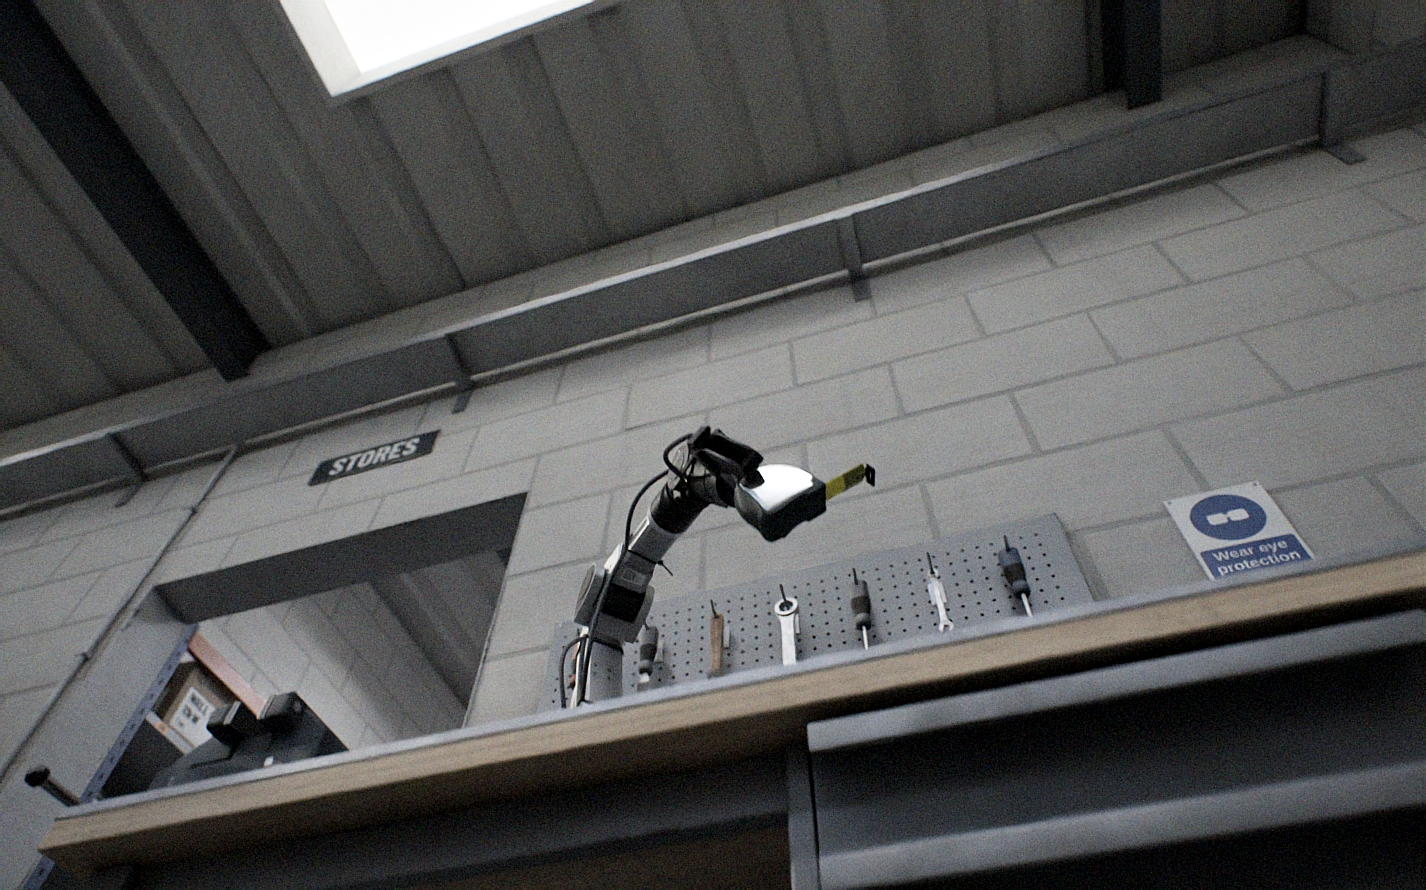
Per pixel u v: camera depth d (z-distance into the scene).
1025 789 0.584
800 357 2.230
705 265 2.448
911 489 1.727
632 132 3.029
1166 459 1.581
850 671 0.652
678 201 3.180
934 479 1.731
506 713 1.601
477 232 3.234
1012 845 0.525
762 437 2.015
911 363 2.058
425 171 3.100
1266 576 0.605
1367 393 1.556
